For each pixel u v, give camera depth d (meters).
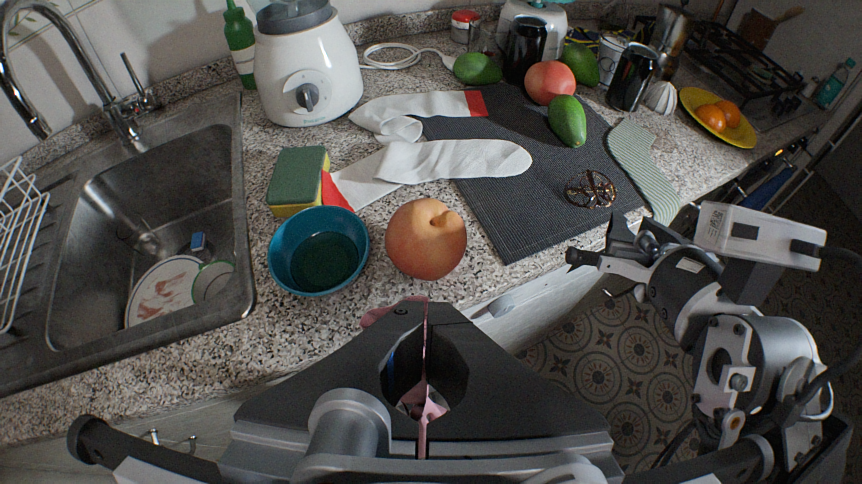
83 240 0.416
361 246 0.349
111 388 0.264
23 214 0.405
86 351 0.281
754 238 0.128
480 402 0.076
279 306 0.337
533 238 0.388
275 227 0.394
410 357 0.116
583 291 0.758
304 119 0.477
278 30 0.387
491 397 0.078
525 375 0.087
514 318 0.652
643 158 0.473
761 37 0.834
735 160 0.501
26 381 0.241
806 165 0.926
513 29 0.496
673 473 0.056
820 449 0.091
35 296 0.316
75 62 0.405
